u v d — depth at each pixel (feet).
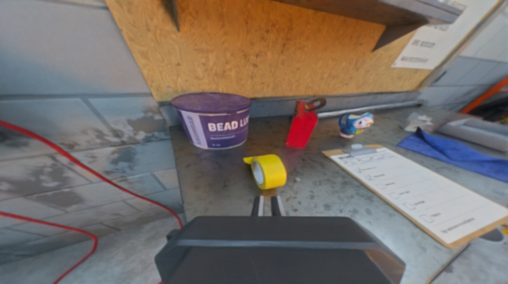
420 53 2.301
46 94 1.167
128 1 0.938
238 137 1.320
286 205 0.883
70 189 1.916
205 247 0.217
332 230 0.236
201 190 0.938
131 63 1.213
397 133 1.898
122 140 1.681
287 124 1.916
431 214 0.878
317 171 1.164
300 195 0.953
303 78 1.864
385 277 0.164
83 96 1.262
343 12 1.344
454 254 0.711
